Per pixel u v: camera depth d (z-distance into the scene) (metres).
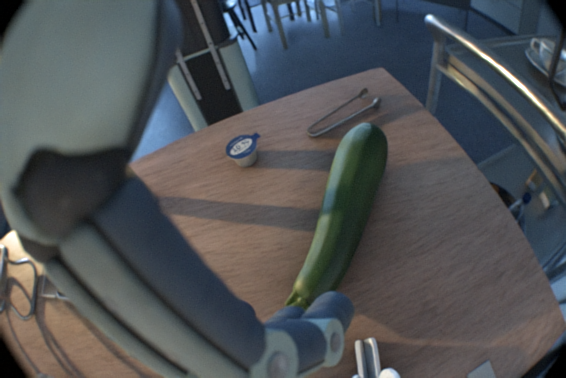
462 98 1.535
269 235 0.288
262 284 0.260
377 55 1.919
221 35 0.620
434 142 0.312
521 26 1.724
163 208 0.333
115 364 0.226
